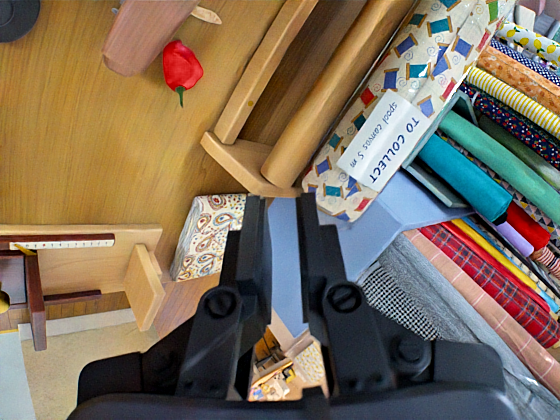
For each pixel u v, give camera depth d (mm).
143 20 194
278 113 415
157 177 360
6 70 176
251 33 303
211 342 65
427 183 850
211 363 61
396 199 568
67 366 1329
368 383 55
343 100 295
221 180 438
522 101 644
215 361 61
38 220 281
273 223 629
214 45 288
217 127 358
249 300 81
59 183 274
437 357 64
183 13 210
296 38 342
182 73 264
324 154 314
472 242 835
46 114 223
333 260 91
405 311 532
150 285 352
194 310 2529
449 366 62
